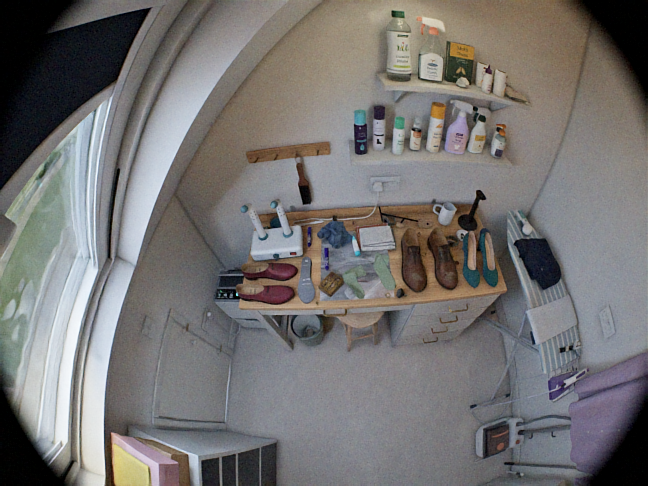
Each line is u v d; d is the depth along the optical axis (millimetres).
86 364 412
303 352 1763
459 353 1606
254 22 216
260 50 451
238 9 195
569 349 692
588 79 429
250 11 201
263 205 1325
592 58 335
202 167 1104
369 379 1596
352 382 1596
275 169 1138
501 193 1197
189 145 539
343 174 1163
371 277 1114
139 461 350
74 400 301
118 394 628
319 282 1127
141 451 393
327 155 1079
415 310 1104
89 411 336
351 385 1584
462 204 1260
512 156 990
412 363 1624
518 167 1037
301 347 1787
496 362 1497
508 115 816
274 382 1637
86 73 97
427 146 918
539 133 842
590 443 285
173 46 202
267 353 1776
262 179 1184
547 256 943
